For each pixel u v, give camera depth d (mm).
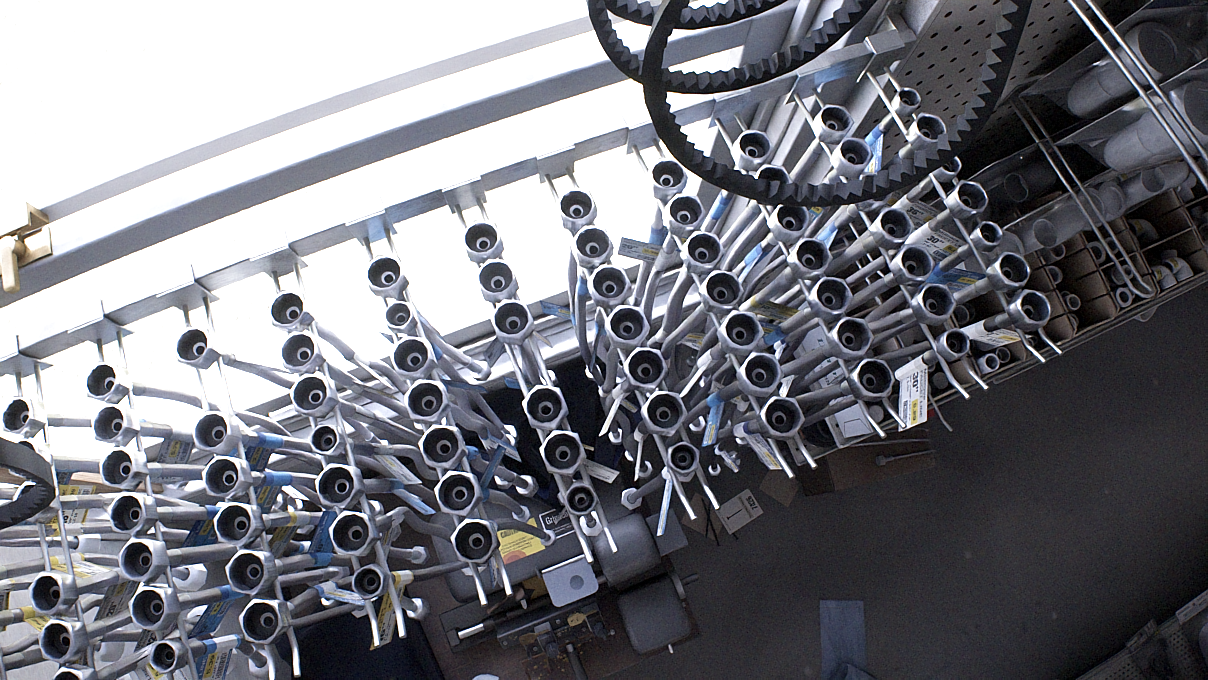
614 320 462
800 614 1971
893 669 1936
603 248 475
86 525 534
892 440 1821
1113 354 2234
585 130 483
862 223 993
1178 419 2181
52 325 428
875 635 1961
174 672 470
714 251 479
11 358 420
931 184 525
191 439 516
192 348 444
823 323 472
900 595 1995
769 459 525
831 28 352
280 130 538
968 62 609
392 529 532
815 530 2038
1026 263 474
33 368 446
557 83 547
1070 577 2025
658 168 493
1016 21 224
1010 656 1955
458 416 528
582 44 548
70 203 503
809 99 639
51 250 480
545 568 1197
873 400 453
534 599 1296
